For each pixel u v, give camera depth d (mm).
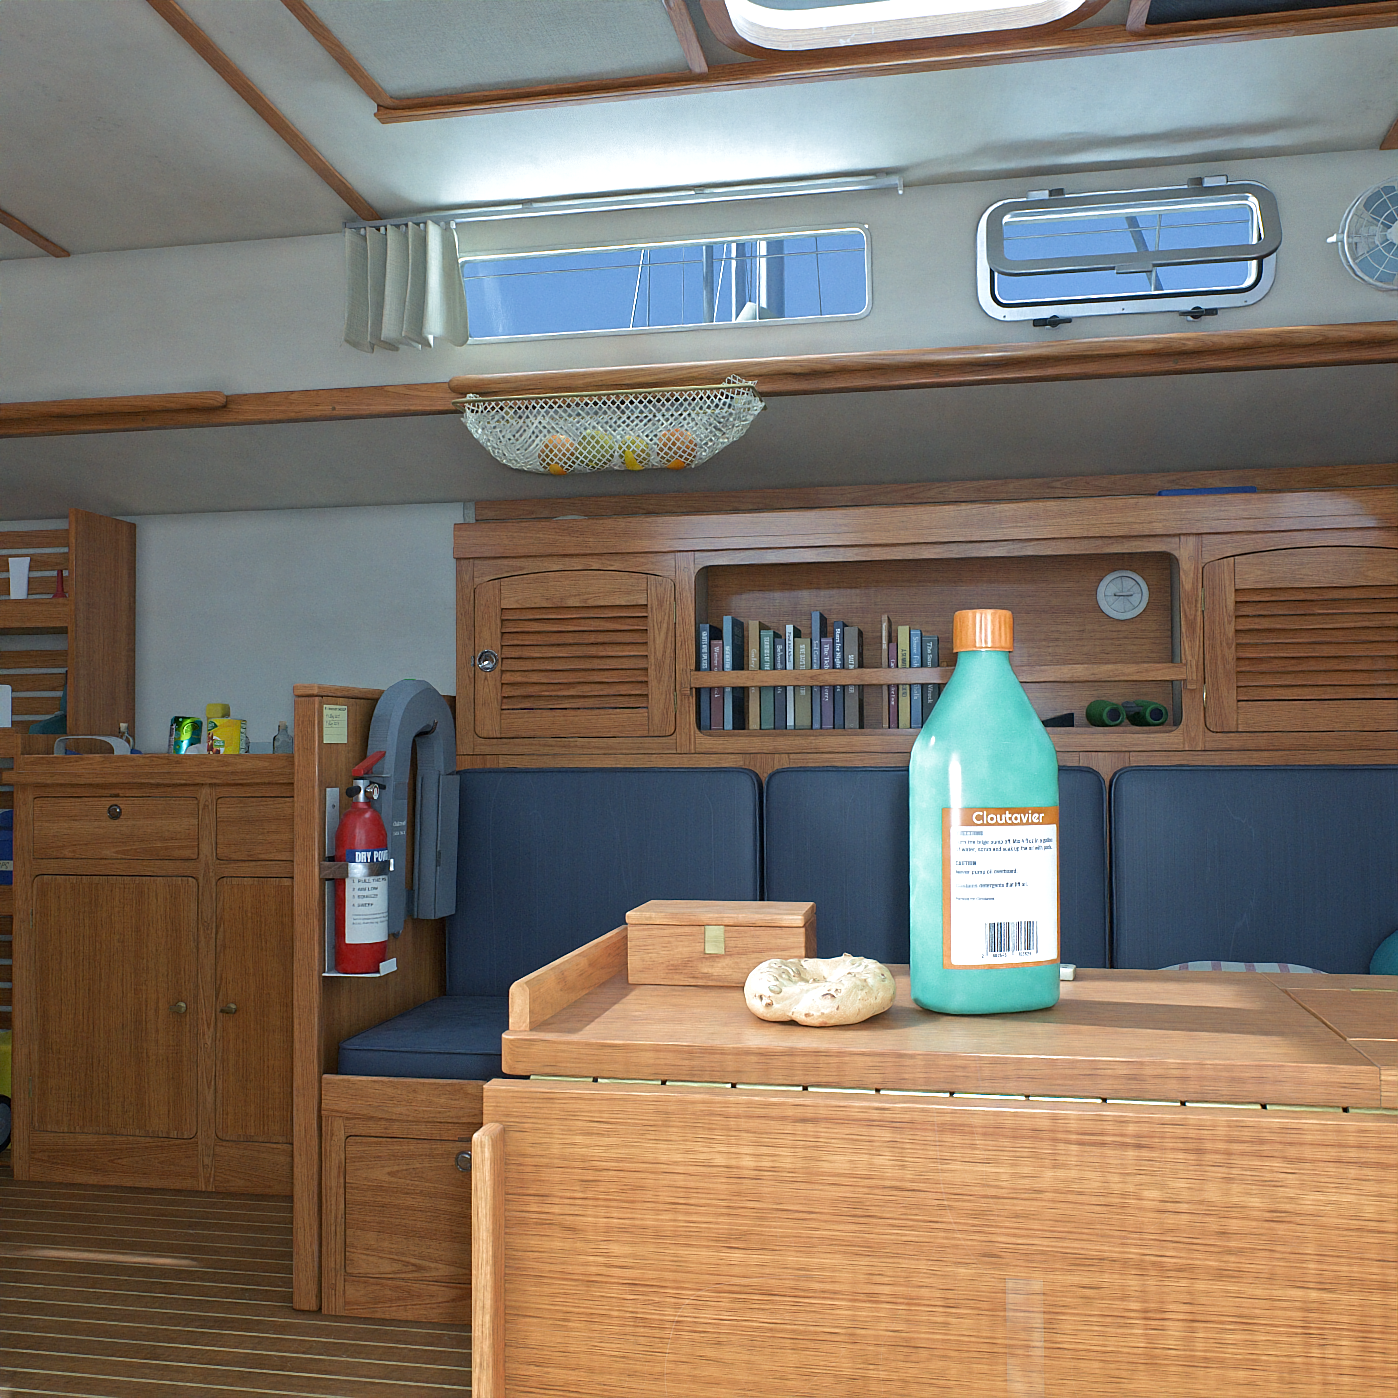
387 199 2573
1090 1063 739
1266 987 942
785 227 2566
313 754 2240
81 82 2174
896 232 2534
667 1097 758
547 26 1961
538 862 2687
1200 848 2459
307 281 2753
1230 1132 703
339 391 2786
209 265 2782
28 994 2910
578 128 2309
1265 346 2420
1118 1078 736
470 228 2671
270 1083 2802
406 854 2590
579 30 1973
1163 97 2202
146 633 3413
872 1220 735
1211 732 2541
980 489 3043
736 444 2889
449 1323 2166
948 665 2841
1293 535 2524
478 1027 2322
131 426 2874
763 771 2694
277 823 2815
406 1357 2046
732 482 3098
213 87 2187
